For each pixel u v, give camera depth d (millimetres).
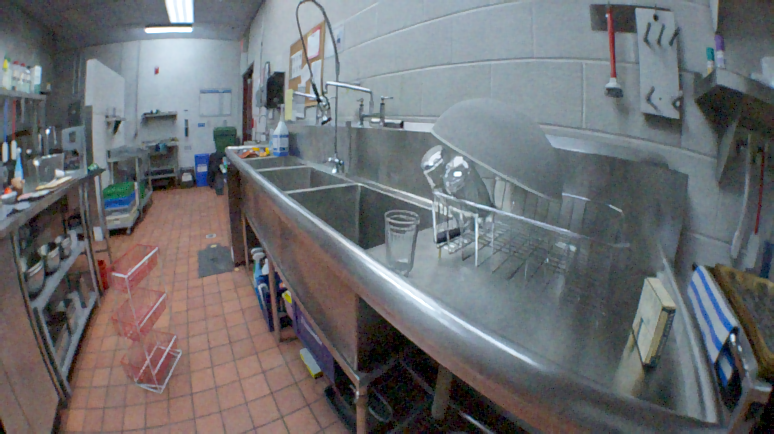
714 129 287
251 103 5673
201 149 5627
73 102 2840
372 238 1358
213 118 5744
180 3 3242
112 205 2204
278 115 3190
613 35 535
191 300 1713
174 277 1930
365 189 1378
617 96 579
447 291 495
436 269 579
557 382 213
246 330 1580
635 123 546
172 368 1067
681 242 411
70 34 2078
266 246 1425
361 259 506
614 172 543
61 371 423
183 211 3609
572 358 288
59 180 854
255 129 4399
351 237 1437
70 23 1807
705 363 103
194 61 5159
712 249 298
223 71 5733
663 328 196
